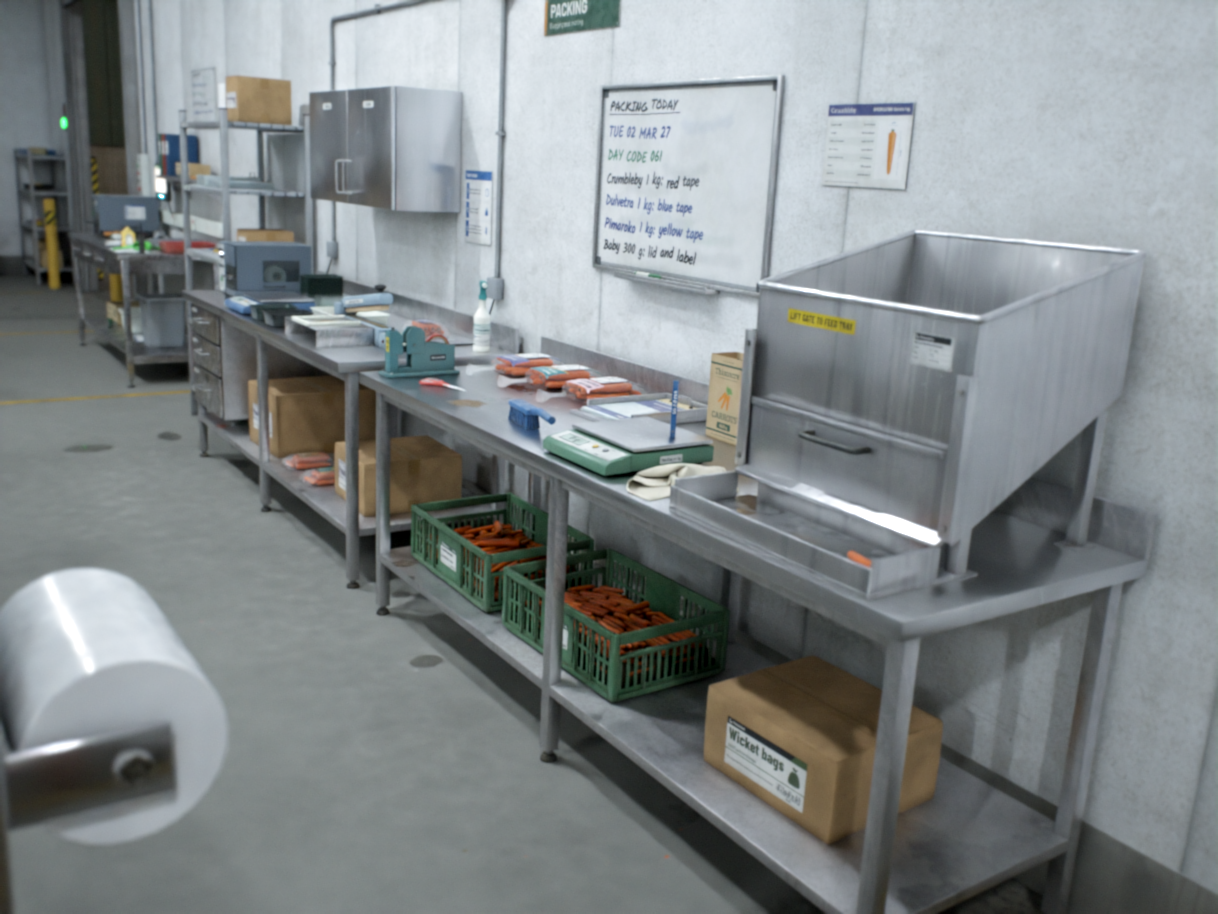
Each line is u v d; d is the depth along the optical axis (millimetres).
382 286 4473
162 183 8717
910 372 2160
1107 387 2287
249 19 7013
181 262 8266
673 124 3570
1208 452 2249
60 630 1255
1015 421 2141
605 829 2859
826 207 3057
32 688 1179
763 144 3233
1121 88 2328
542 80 4209
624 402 3540
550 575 3036
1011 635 2686
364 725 3318
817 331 2358
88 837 1191
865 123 2906
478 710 3446
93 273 12659
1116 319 2250
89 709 1160
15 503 5174
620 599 3480
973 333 2029
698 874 2695
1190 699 2329
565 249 4187
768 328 2484
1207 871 2334
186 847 2694
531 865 2695
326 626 4002
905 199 2828
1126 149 2331
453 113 4744
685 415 3383
